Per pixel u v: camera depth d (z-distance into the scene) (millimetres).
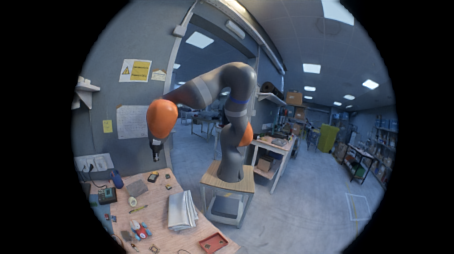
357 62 598
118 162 321
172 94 355
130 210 177
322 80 2541
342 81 1787
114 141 301
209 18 533
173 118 311
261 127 1859
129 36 167
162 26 312
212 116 3276
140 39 250
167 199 375
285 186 1530
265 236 628
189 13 378
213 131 4937
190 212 306
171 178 549
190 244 176
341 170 1738
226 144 681
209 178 700
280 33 1224
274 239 565
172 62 504
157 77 464
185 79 5753
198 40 1745
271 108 2088
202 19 513
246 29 888
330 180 1456
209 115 3248
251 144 1686
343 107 4425
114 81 232
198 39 1701
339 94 2881
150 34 285
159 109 259
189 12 368
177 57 2567
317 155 3003
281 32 1185
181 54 2396
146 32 252
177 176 1483
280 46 1675
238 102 468
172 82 2065
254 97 1388
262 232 690
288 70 2864
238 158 705
